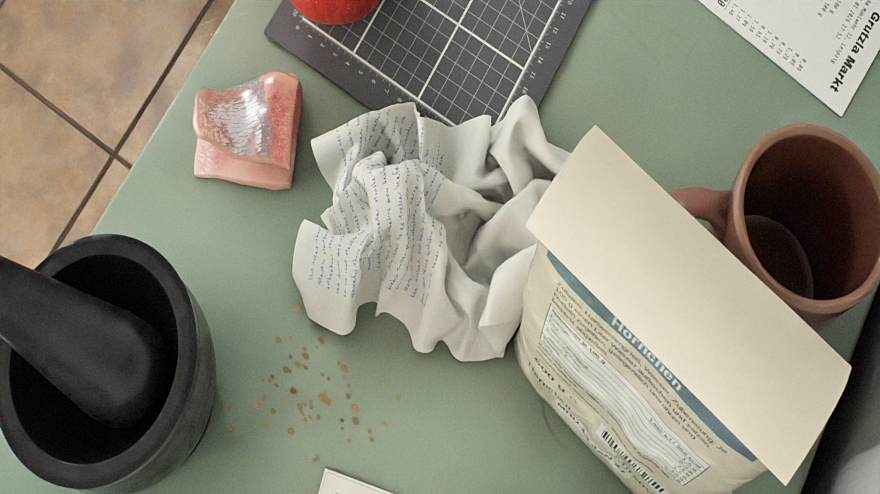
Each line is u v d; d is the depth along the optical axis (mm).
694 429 356
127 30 1576
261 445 503
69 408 450
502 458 499
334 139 517
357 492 493
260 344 518
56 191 1497
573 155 347
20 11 1588
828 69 559
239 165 539
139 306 462
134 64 1558
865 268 441
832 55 561
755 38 565
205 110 519
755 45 564
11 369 426
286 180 535
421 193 487
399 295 512
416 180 486
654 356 344
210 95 530
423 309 504
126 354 421
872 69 560
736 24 568
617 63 563
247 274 529
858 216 457
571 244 340
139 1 1591
